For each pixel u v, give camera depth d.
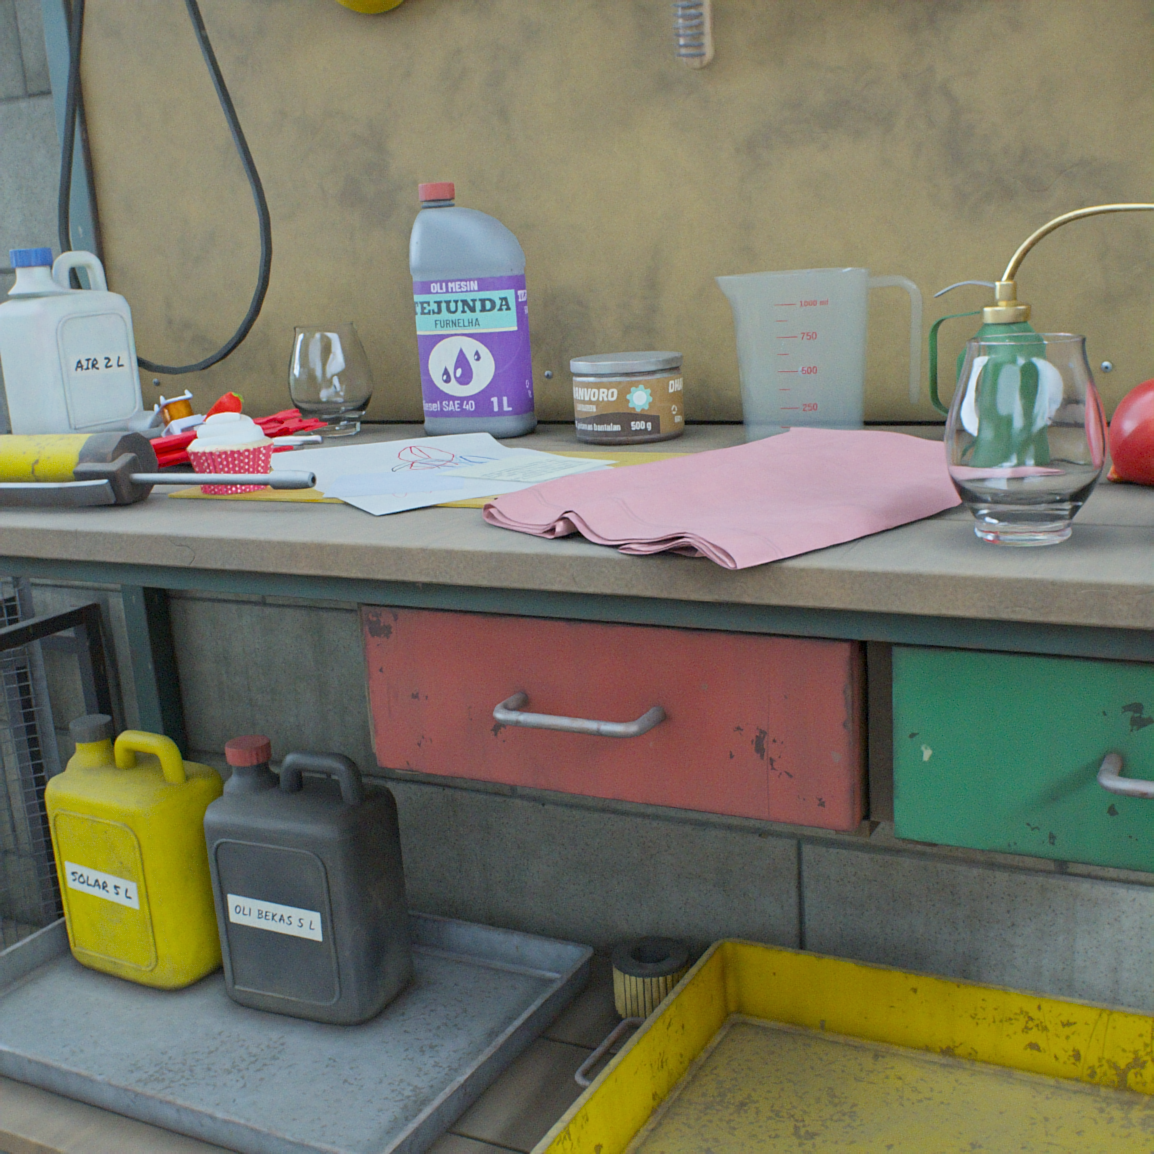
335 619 1.736
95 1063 1.451
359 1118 1.331
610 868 1.633
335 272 1.569
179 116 1.618
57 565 1.126
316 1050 1.451
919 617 0.804
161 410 1.367
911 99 1.240
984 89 1.210
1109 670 0.769
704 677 0.886
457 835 1.727
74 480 1.155
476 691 0.971
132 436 1.155
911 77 1.236
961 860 1.433
